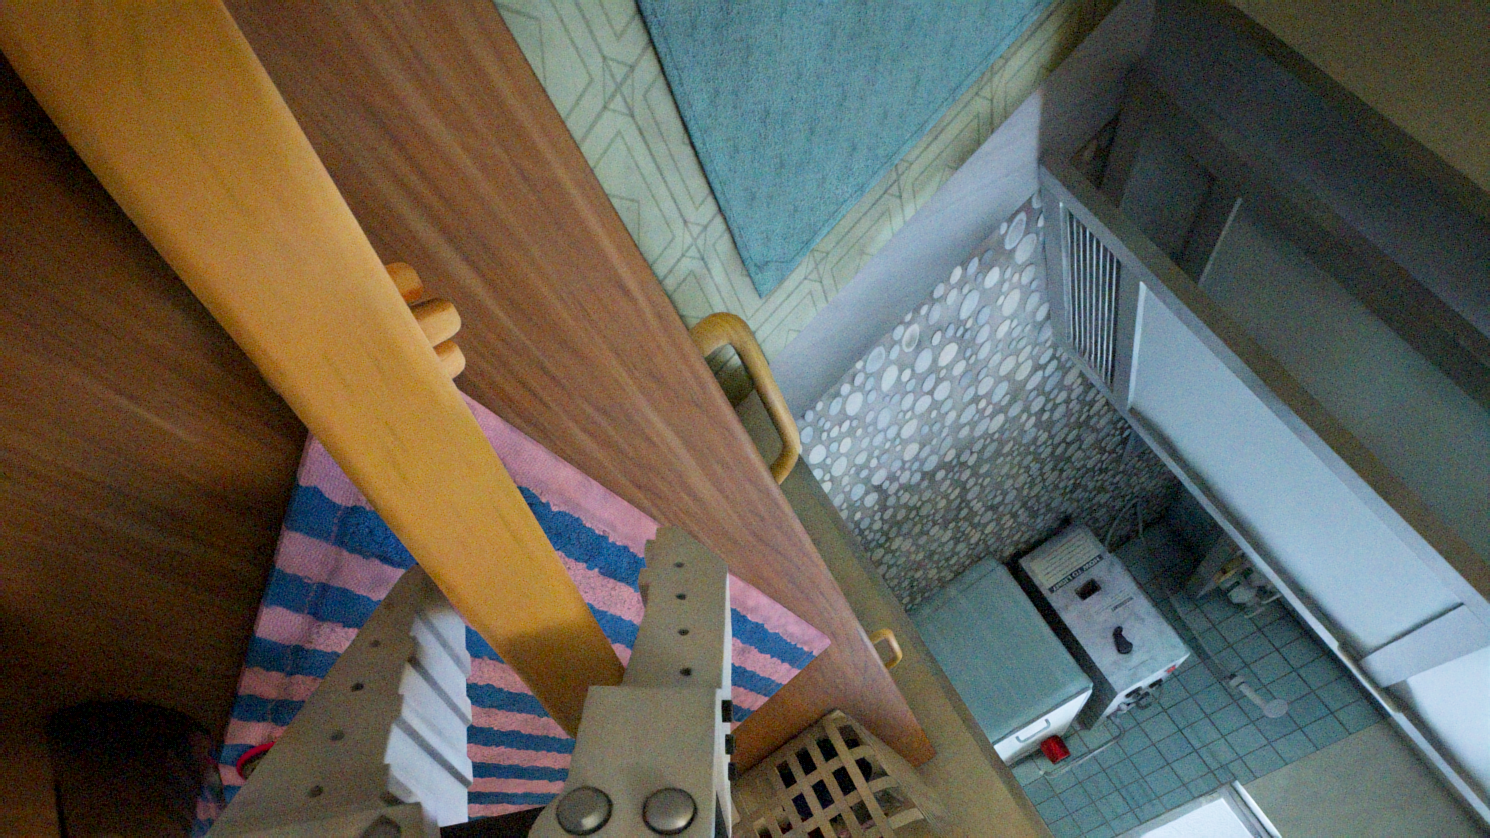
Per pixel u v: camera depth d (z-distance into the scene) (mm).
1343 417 725
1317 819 1898
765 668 304
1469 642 625
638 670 78
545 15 497
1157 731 2110
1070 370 1194
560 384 135
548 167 102
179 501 122
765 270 748
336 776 68
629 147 594
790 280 783
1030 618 1689
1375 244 622
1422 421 653
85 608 132
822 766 412
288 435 120
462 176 98
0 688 140
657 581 90
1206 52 665
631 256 120
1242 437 771
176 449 114
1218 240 743
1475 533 663
